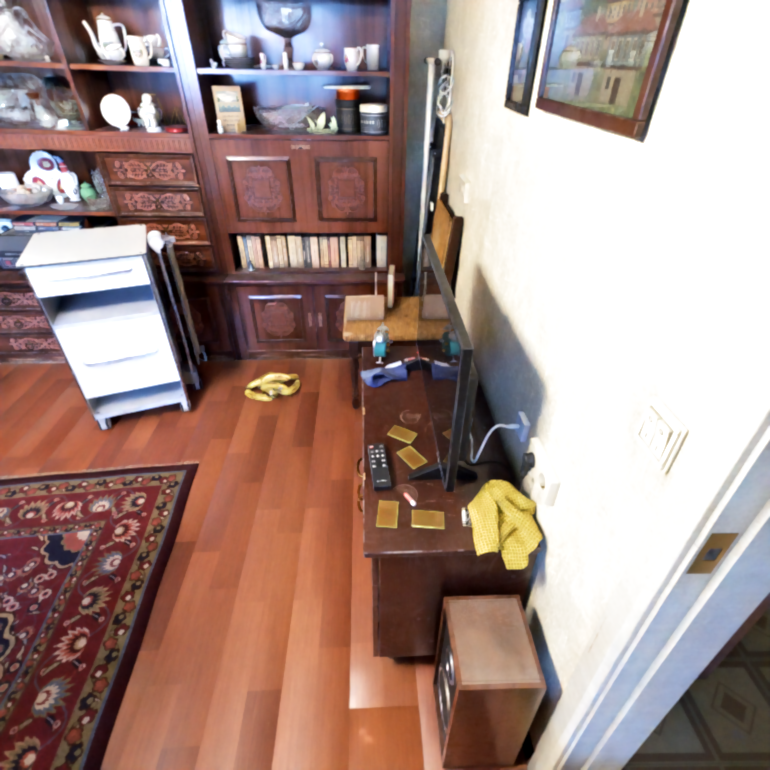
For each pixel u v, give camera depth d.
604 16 0.797
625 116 0.734
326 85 2.294
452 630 1.093
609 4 0.782
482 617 1.118
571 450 0.964
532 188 1.162
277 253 2.646
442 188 2.312
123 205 2.406
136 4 2.242
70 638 1.522
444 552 1.084
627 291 0.752
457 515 1.165
